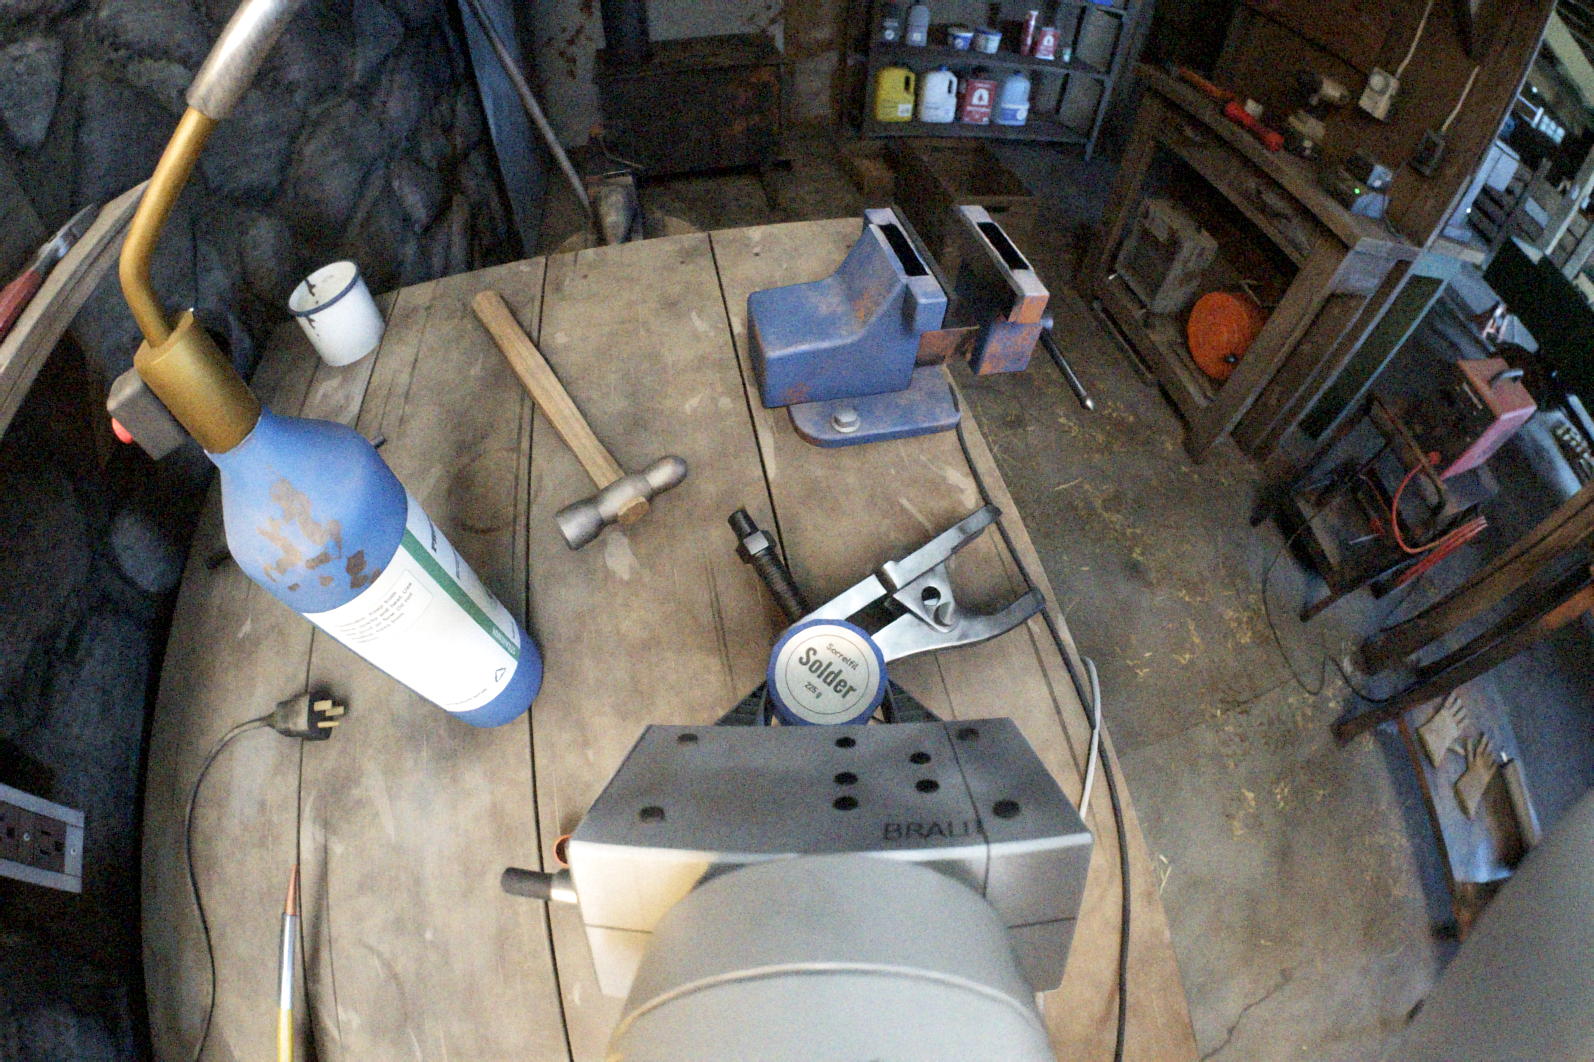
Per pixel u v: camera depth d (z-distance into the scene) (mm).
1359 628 1302
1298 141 1030
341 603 205
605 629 403
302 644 387
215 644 380
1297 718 1180
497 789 341
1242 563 1431
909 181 2149
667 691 381
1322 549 1240
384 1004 256
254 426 162
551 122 2465
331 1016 244
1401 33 698
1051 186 2527
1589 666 1082
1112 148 2884
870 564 432
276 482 171
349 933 278
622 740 362
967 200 1847
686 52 1853
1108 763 344
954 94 2526
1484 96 564
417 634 247
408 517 229
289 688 367
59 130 240
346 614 210
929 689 381
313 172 685
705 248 642
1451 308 2411
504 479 471
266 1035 225
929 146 2133
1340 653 1272
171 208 105
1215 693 1238
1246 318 1377
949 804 130
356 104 797
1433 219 835
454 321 583
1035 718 368
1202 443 1567
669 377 531
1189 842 1051
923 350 488
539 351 553
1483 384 771
